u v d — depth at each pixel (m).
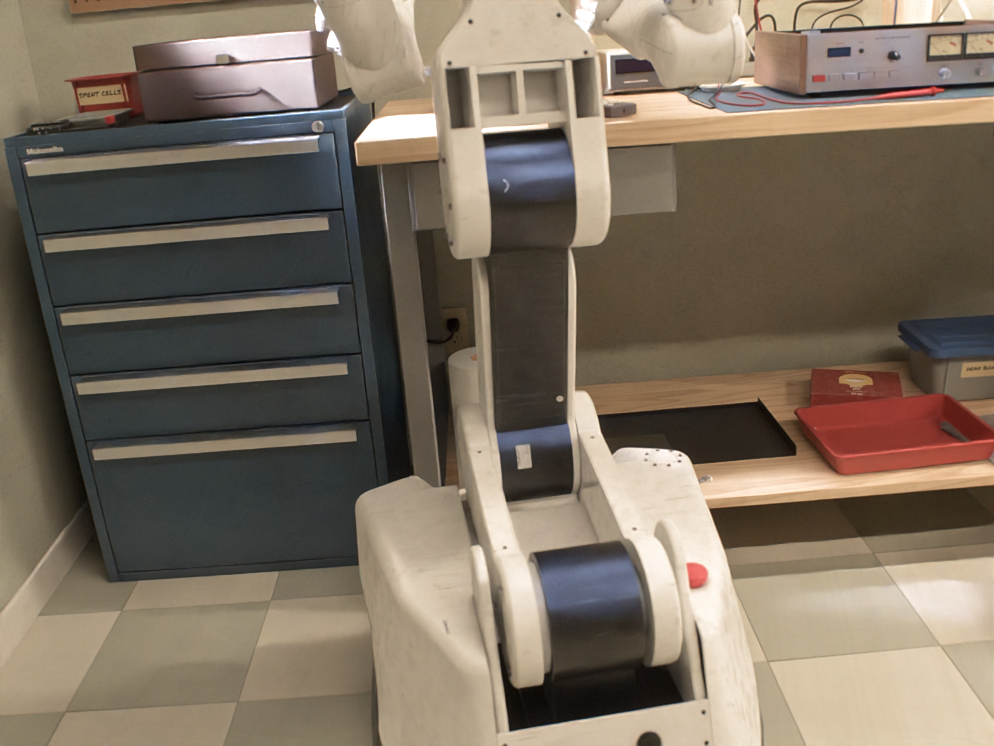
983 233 2.294
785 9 2.101
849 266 2.314
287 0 2.066
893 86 1.592
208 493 1.961
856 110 1.497
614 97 1.860
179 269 1.795
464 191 1.167
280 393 1.888
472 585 1.221
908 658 1.625
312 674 1.703
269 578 2.007
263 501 1.971
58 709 1.652
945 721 1.477
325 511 1.983
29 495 1.953
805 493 1.791
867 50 1.570
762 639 1.705
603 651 1.102
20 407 1.944
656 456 1.571
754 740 1.249
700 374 2.401
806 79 1.585
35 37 2.075
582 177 1.184
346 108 1.732
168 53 1.745
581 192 1.186
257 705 1.634
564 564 1.129
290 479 1.955
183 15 2.070
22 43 2.058
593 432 1.415
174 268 1.794
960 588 1.798
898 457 1.815
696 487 1.470
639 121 1.495
